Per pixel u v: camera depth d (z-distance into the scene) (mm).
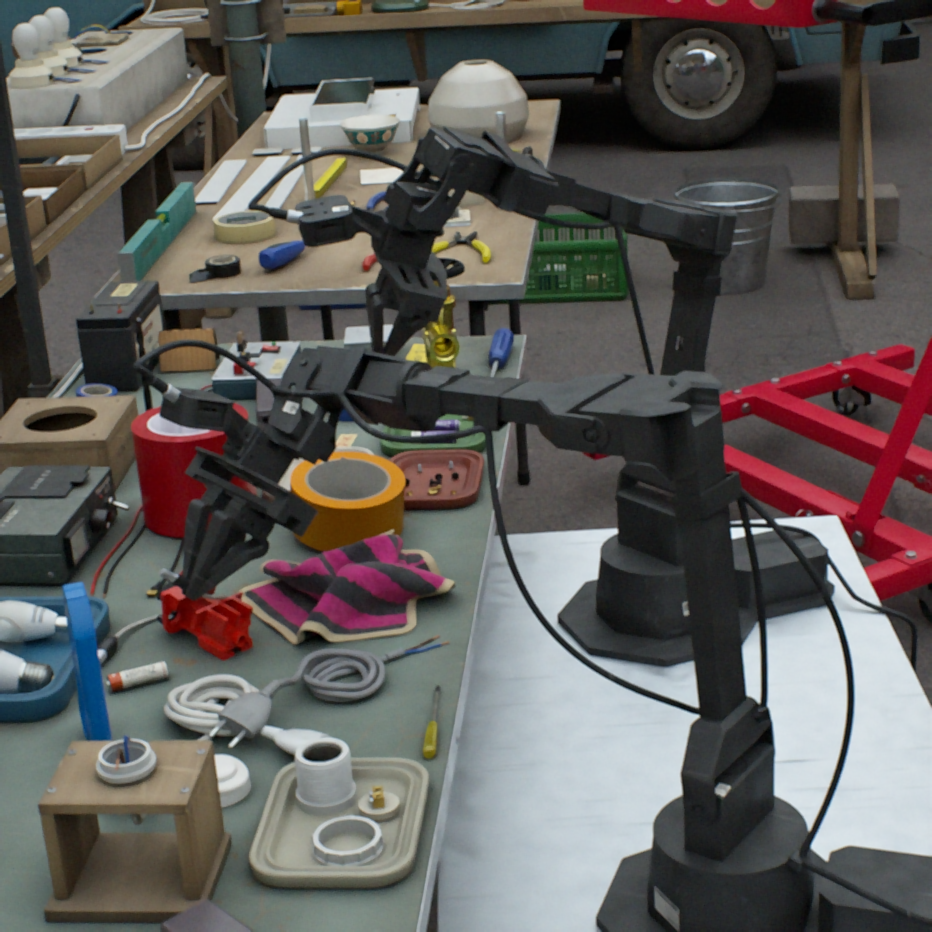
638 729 1757
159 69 3359
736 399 3793
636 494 1929
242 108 3622
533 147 3146
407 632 1565
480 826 1620
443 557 1702
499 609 2010
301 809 1315
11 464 1883
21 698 1452
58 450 1873
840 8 2850
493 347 2199
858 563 2064
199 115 6570
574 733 1758
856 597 1959
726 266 4855
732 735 1394
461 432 1420
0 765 1401
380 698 1464
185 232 2748
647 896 1469
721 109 6406
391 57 6405
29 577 1688
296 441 1507
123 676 1495
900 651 1869
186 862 1196
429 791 1332
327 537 1710
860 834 1573
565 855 1571
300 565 1603
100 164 2802
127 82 3150
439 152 1598
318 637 1568
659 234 1759
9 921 1213
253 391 2127
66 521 1692
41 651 1568
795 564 1957
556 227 5122
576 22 4860
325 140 3246
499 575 2090
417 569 1601
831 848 1557
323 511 1698
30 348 2190
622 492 1936
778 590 1961
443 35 6355
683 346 1872
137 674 1498
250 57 3582
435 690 1470
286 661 1531
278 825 1285
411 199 1598
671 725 1761
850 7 2834
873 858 1448
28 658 1558
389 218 1621
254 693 1417
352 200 2871
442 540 1738
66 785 1208
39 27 3076
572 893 1520
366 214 1621
